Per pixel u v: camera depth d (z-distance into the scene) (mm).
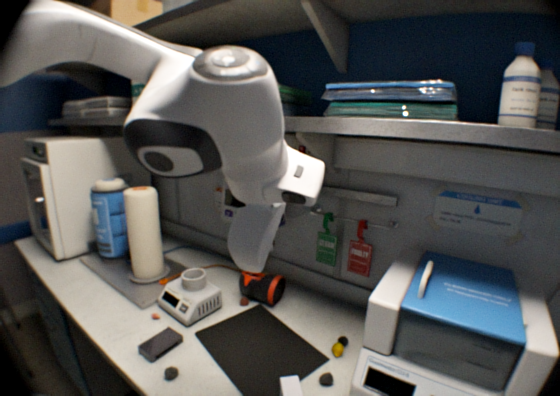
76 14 272
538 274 639
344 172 875
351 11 690
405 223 806
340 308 915
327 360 695
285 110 723
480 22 613
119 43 310
